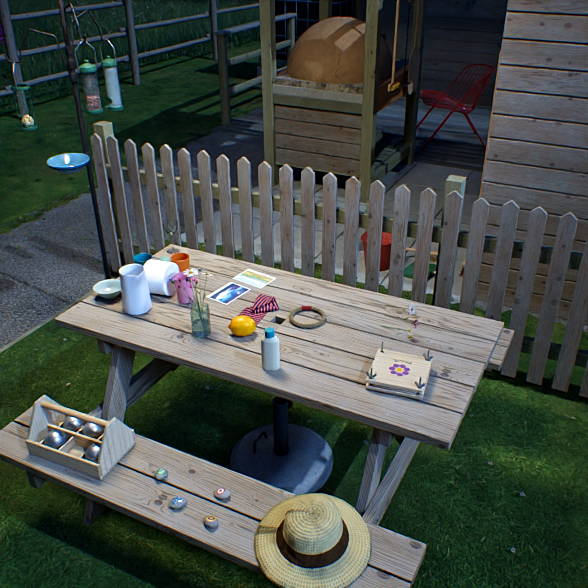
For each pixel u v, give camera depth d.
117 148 3.708
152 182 3.699
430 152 6.439
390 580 1.810
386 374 2.086
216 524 1.958
